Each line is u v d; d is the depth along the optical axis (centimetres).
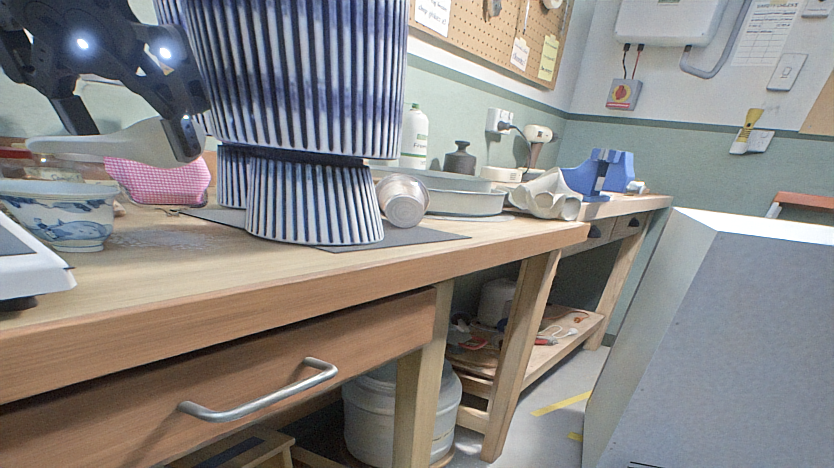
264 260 40.3
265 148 43.2
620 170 97.9
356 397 105.1
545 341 173.8
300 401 45.7
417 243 54.0
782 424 97.2
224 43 35.1
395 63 39.6
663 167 187.8
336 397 142.4
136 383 30.2
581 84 184.8
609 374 139.3
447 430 117.1
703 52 163.4
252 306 33.6
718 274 80.3
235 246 43.8
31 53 31.8
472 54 126.0
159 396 32.0
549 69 158.7
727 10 154.9
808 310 81.1
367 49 36.9
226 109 38.5
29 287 23.5
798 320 82.6
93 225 35.0
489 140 152.4
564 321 205.9
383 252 48.5
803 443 99.2
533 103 164.8
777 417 96.4
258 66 35.7
